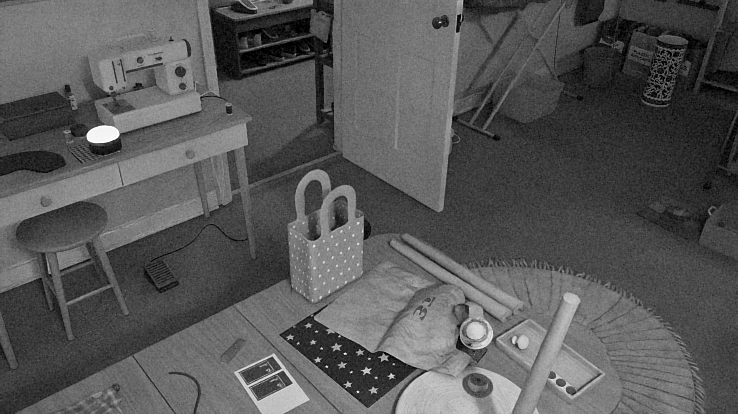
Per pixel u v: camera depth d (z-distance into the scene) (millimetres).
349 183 3523
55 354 2398
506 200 3404
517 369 1407
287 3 4914
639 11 5166
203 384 1352
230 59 4795
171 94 2443
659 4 5024
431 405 1288
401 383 1366
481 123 4224
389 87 3220
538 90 4409
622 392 2286
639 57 4917
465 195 3439
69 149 2234
